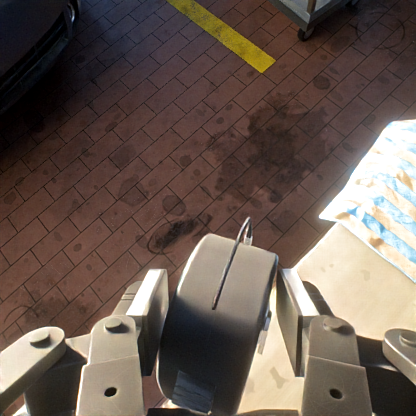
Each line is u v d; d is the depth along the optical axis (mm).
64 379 83
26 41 1128
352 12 1572
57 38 1305
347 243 343
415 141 367
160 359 117
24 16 1080
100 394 61
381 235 339
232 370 109
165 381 121
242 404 305
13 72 1204
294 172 1335
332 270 336
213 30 1615
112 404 59
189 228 1300
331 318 91
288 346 111
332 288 330
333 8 1387
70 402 85
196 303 113
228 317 111
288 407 301
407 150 364
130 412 57
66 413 88
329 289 330
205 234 1286
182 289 116
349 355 78
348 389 61
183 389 114
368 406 58
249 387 309
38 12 1113
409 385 79
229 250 129
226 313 111
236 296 113
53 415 85
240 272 120
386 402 82
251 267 122
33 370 76
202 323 111
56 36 1292
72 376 84
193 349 111
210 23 1631
